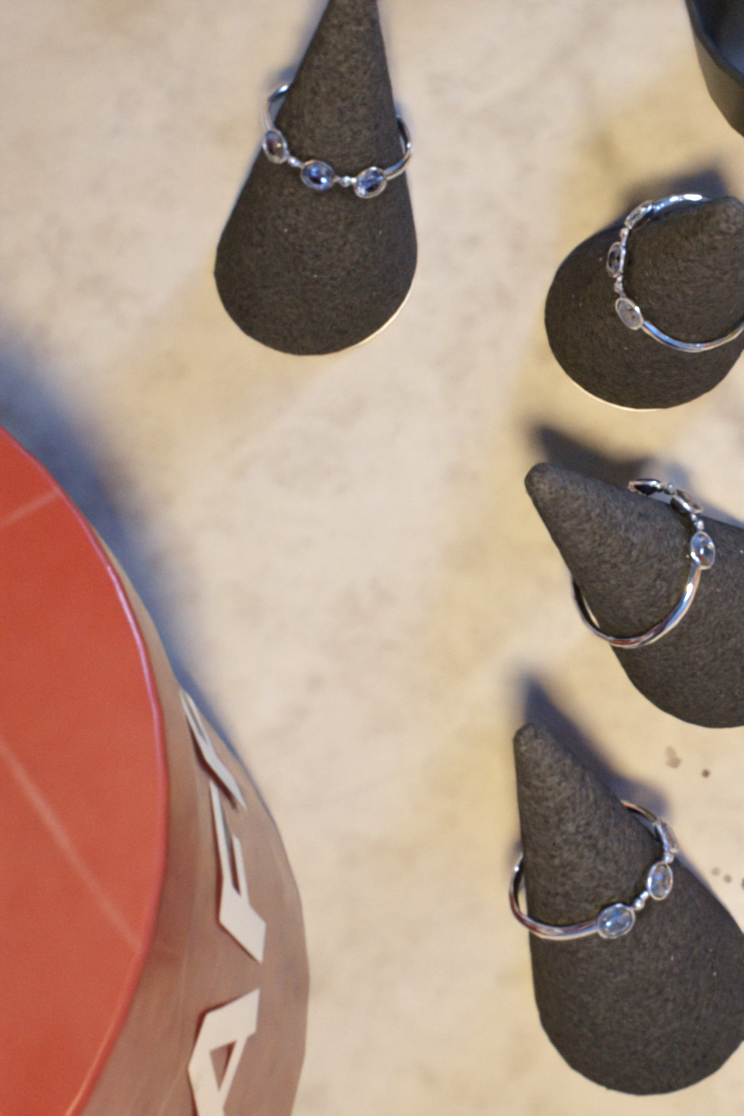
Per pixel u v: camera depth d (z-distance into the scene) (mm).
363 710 357
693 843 349
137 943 257
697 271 331
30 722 265
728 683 344
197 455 371
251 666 360
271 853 333
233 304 374
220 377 374
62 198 385
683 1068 334
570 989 325
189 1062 288
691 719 351
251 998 308
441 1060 340
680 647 336
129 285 380
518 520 365
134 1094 265
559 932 315
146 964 258
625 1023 327
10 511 273
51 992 256
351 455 370
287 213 358
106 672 267
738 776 352
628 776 352
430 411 371
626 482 367
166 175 386
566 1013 329
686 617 333
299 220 358
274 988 321
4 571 271
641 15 392
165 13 395
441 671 358
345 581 363
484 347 375
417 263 379
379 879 349
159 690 268
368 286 368
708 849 348
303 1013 337
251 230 364
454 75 390
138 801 262
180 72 392
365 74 342
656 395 365
